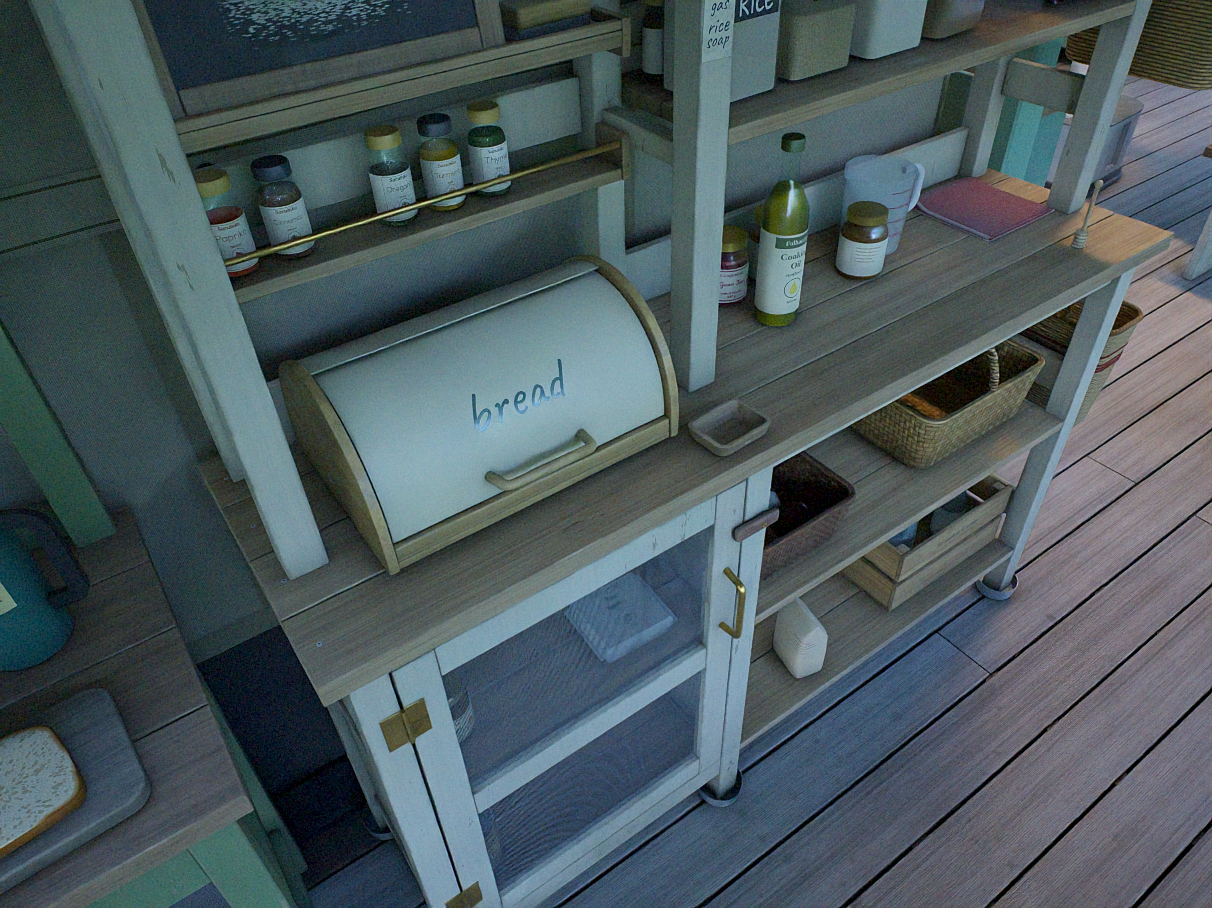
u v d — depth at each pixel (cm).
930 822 161.6
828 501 147.0
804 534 136.8
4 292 90.8
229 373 76.4
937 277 136.5
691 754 150.9
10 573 82.3
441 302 122.3
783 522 143.6
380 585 91.9
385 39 85.0
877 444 163.5
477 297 102.3
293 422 105.0
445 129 94.1
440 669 95.8
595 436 100.5
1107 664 186.4
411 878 157.5
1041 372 170.8
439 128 93.7
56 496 96.0
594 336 99.2
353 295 113.6
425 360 92.9
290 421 108.9
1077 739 173.3
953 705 181.9
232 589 127.5
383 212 92.9
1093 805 173.4
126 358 102.0
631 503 99.9
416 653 87.7
